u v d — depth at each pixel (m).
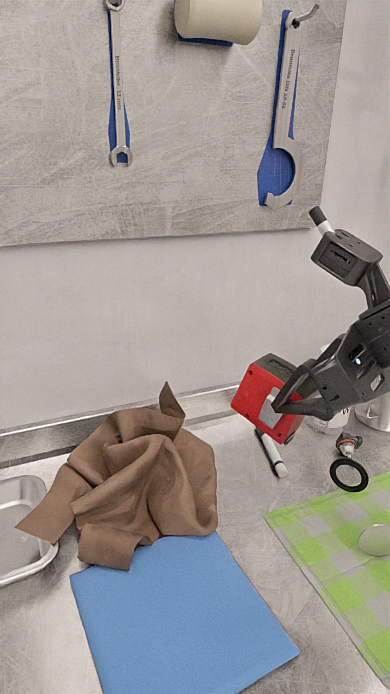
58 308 0.591
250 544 0.522
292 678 0.389
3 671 0.390
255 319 0.731
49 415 0.649
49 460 0.651
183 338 0.689
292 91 0.578
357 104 0.649
